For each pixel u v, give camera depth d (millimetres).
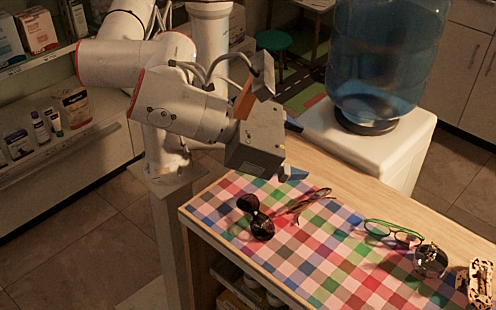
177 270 1696
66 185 2277
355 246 1084
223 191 1199
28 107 2312
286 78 3328
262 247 1075
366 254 1068
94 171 2371
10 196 2066
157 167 1373
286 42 3150
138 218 2367
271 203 1174
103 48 777
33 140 2135
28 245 2229
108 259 2184
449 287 1011
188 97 718
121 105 2346
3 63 1926
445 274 1035
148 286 2071
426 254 1031
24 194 2117
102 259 2183
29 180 2102
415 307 974
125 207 2418
